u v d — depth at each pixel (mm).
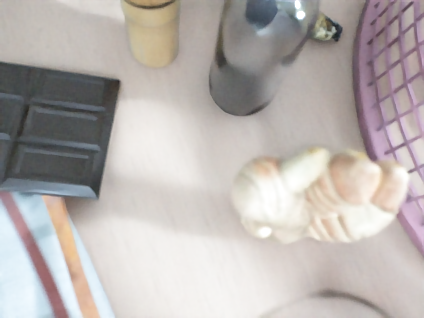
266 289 172
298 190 114
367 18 208
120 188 175
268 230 145
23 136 160
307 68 205
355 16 218
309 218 136
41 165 157
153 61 187
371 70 198
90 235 168
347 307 174
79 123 169
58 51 189
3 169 154
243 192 112
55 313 157
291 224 136
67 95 173
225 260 173
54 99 170
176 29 173
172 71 194
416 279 182
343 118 200
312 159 109
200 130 188
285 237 150
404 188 116
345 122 199
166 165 181
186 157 183
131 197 175
